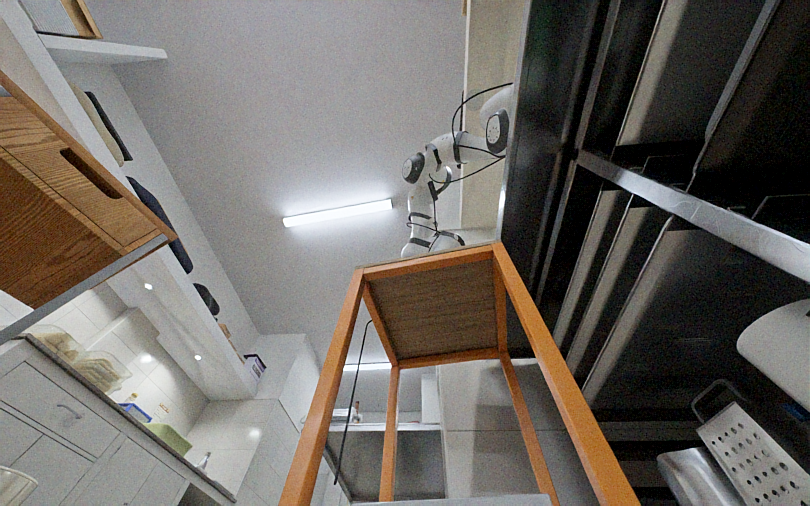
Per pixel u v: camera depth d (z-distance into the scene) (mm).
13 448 1223
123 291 2436
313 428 381
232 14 2162
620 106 591
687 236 402
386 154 2730
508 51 1440
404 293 752
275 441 3293
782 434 348
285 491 325
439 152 984
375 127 2595
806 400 301
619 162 494
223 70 2369
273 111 2538
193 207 3098
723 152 343
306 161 2785
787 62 286
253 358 3509
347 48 2266
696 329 514
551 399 939
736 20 395
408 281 728
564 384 351
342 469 1795
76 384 1450
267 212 3112
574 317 733
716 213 324
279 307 3946
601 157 529
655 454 604
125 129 2462
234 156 2773
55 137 753
